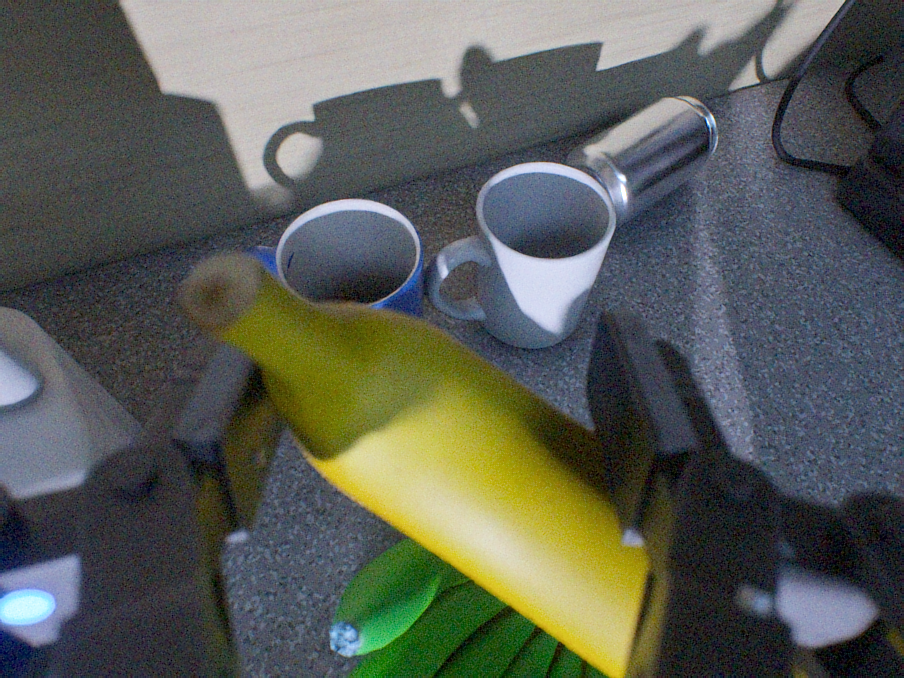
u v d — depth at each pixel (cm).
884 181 44.6
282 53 36.8
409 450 9.5
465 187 48.7
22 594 7.1
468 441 9.9
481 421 10.1
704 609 5.8
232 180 42.6
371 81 40.8
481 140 49.1
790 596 7.7
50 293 41.9
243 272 6.9
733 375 40.2
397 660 24.3
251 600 31.9
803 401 39.3
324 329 8.2
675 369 10.5
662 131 43.2
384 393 9.0
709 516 7.4
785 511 8.1
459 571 27.9
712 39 50.6
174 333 40.5
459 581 30.8
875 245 46.8
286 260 33.3
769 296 43.8
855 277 45.0
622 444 9.8
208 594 6.3
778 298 43.7
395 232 35.3
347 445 9.1
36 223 39.2
